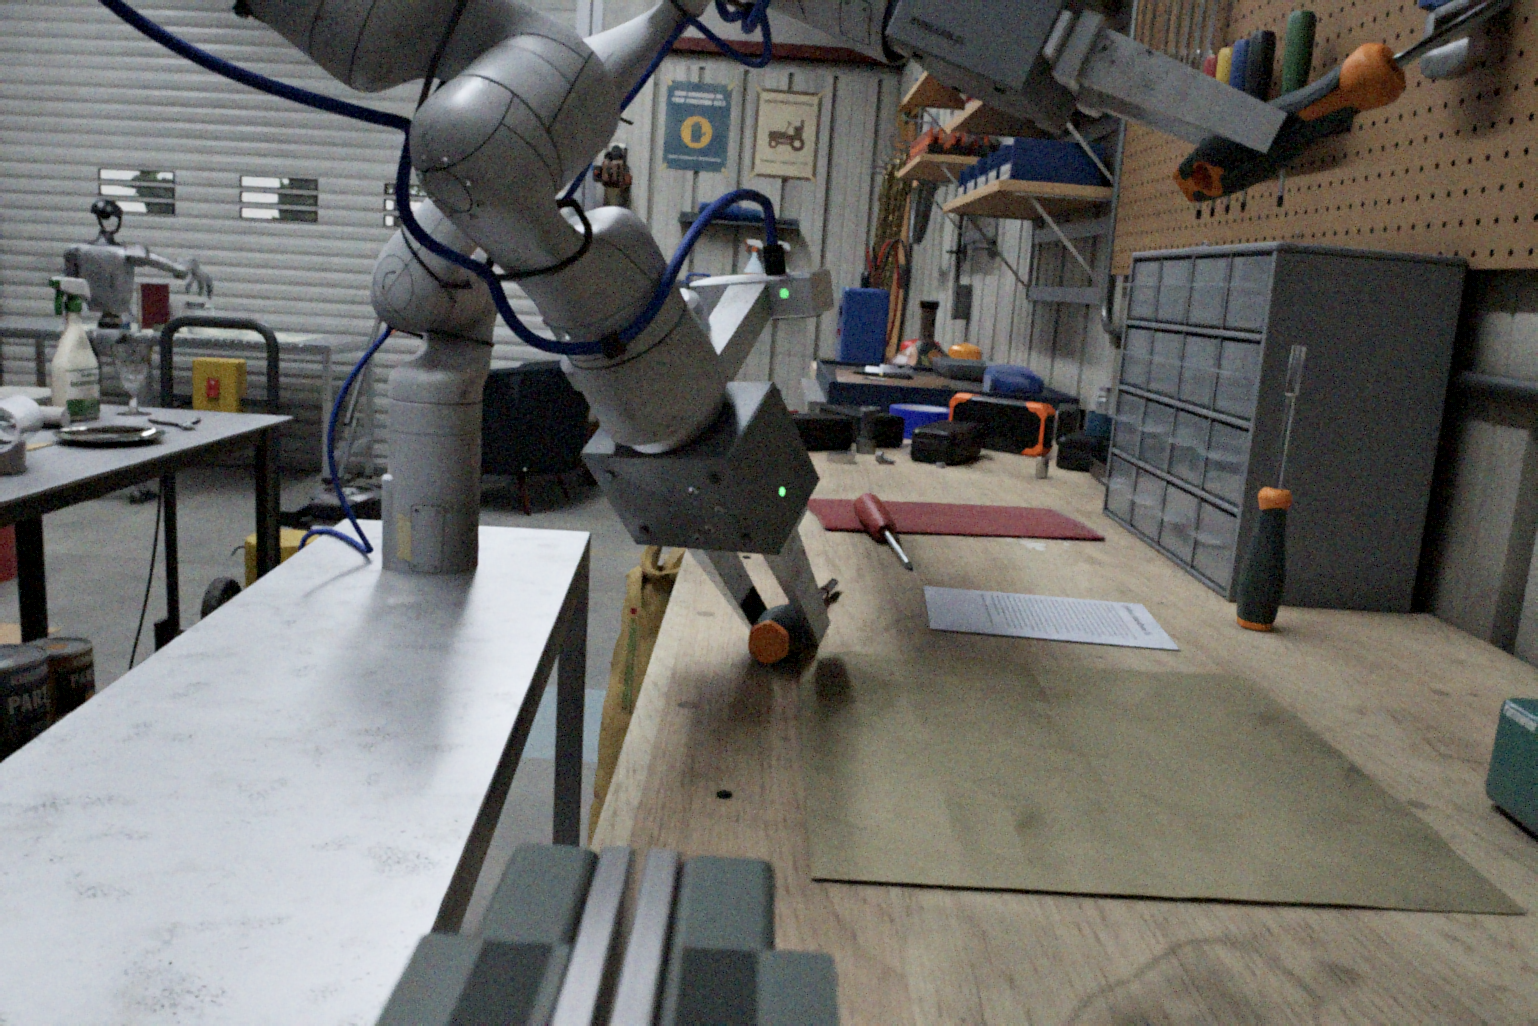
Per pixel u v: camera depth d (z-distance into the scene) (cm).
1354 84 51.2
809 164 612.3
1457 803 60.4
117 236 615.0
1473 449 96.9
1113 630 88.7
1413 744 68.7
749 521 66.0
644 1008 18.6
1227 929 46.6
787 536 68.0
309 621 101.2
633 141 610.8
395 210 612.8
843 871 49.1
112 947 52.0
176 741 74.6
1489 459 95.1
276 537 264.6
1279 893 49.3
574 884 22.3
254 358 626.0
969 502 140.4
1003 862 51.0
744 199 66.0
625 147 589.5
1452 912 48.9
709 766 59.4
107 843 61.1
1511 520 91.2
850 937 44.5
